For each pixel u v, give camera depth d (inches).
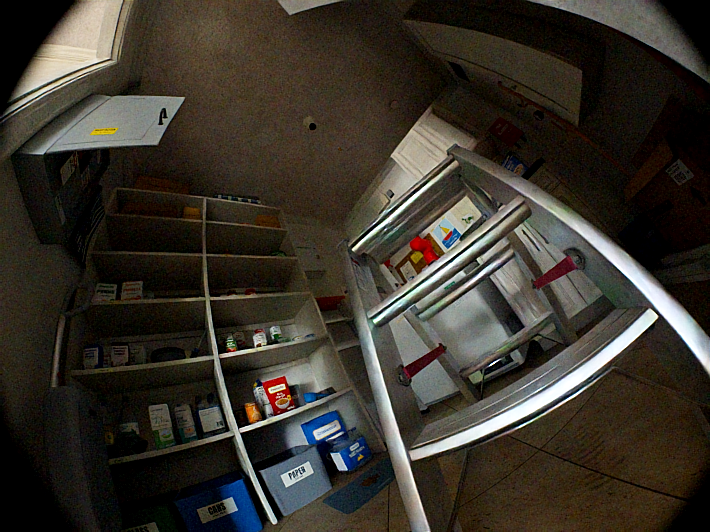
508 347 24.08
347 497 24.71
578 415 15.21
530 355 46.47
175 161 52.06
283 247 71.79
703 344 2.95
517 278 44.43
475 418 9.45
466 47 33.21
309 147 74.77
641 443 6.61
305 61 48.50
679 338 3.91
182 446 21.36
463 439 8.58
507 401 8.96
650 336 5.84
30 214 9.05
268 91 51.37
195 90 40.03
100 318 25.28
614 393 13.34
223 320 48.20
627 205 36.70
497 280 47.75
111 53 15.54
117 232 35.99
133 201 41.53
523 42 20.45
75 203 17.05
